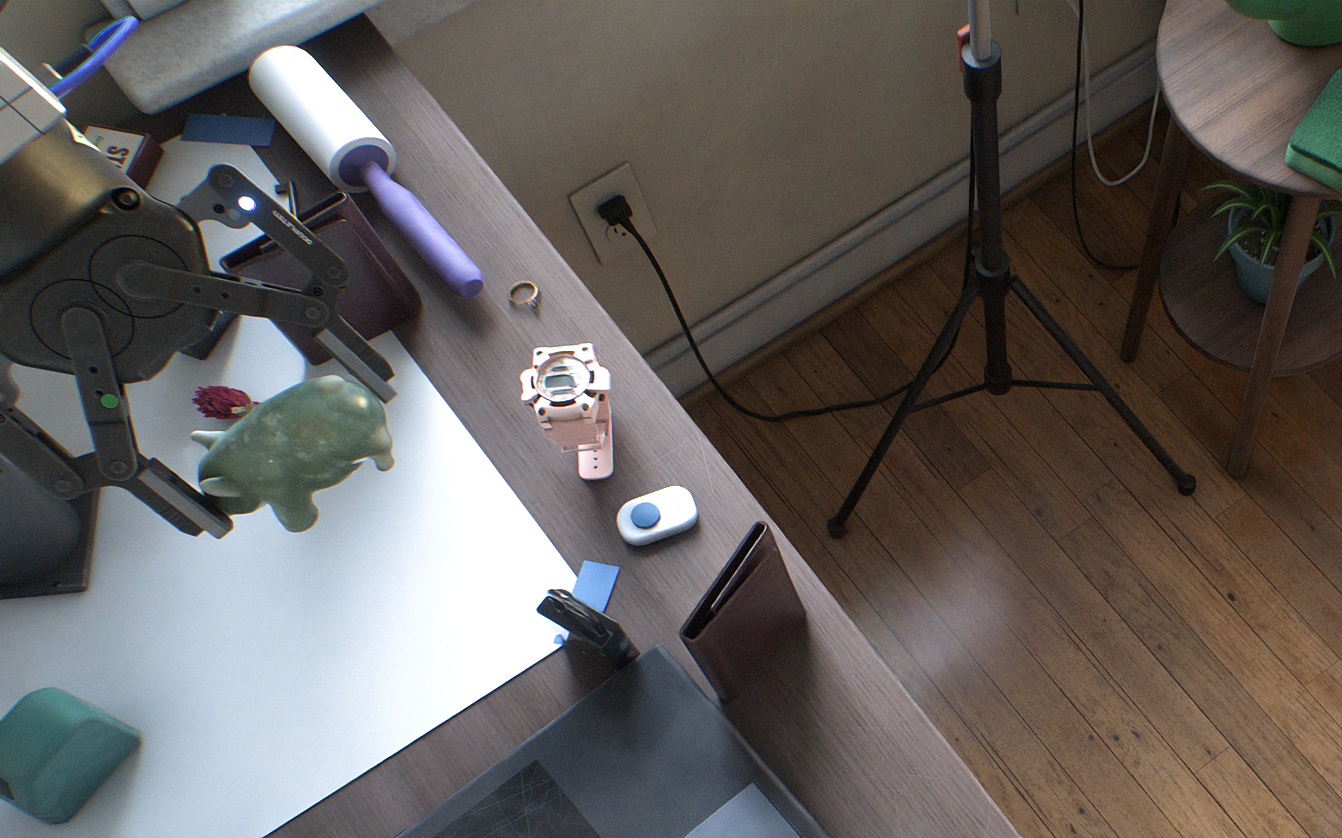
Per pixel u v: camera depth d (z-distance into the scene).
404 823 0.931
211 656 0.970
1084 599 1.787
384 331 1.058
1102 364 1.910
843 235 1.849
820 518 1.825
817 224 1.804
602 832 0.912
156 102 1.090
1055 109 1.926
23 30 1.079
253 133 1.120
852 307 1.938
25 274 0.588
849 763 0.946
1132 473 1.851
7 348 0.594
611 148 1.497
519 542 1.001
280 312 0.627
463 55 1.309
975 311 1.938
